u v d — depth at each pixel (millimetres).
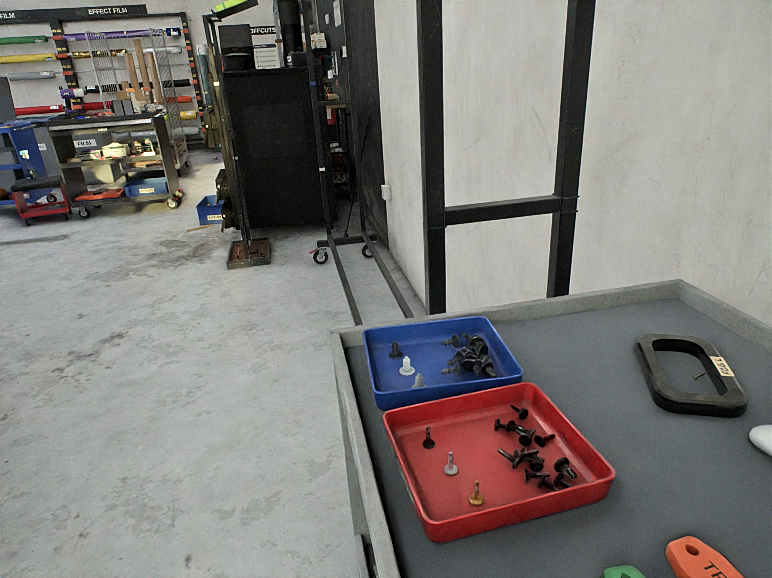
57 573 1461
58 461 1885
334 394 2162
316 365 2375
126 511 1652
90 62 8019
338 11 4570
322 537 1520
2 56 7622
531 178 1405
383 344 703
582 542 414
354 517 851
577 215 1203
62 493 1739
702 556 379
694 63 811
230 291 3207
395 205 3271
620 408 562
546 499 424
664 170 907
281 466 1796
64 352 2624
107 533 1578
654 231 954
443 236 852
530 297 1512
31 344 2724
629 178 1003
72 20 7718
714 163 800
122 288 3354
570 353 668
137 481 1770
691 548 389
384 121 3255
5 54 7768
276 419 2033
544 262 1396
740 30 725
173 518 1616
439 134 786
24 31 7704
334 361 701
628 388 594
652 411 555
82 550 1526
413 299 2951
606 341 689
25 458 1910
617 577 368
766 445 472
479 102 1692
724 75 760
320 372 2320
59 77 8016
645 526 424
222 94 3638
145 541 1543
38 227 4835
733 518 426
